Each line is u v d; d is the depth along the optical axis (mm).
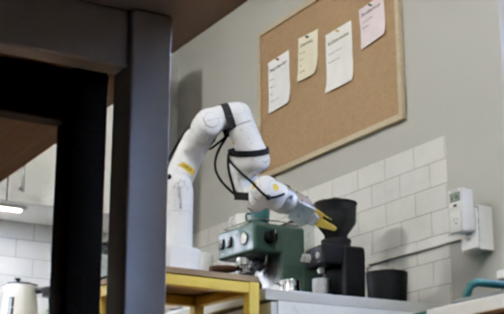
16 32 765
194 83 4926
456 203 3119
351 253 3381
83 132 895
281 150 4174
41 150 1135
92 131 900
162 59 813
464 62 3340
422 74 3512
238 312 3059
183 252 2884
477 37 3303
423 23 3545
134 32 807
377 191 3631
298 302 2958
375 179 3650
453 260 3252
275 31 4345
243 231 3612
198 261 2917
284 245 3608
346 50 3889
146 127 793
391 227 3537
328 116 3929
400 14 3646
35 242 4533
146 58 807
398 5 3651
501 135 3150
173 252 2868
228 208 4489
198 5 808
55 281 871
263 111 4335
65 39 783
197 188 4752
